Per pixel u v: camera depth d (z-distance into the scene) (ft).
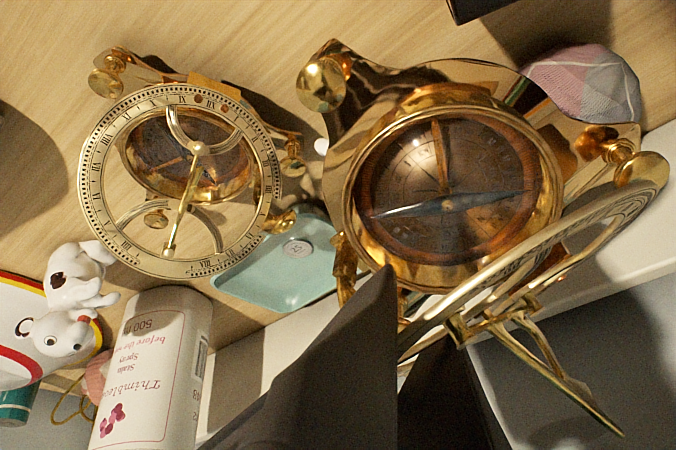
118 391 1.189
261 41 0.784
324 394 0.205
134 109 0.710
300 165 0.871
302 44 0.792
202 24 0.755
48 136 0.915
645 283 0.978
